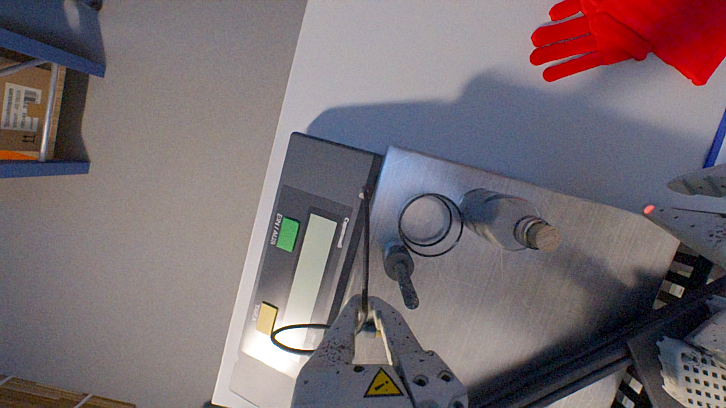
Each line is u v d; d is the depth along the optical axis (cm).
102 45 110.2
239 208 119.2
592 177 33.4
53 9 108.3
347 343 13.6
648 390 25.7
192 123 114.6
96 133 114.2
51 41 109.7
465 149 32.7
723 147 32.9
